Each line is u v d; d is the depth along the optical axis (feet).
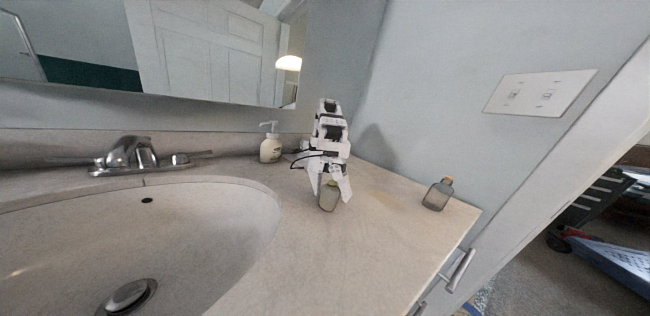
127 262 0.908
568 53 0.946
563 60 0.961
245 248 1.050
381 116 1.997
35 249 0.784
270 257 0.605
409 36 1.671
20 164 0.931
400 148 1.820
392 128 1.886
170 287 0.829
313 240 0.708
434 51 1.497
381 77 1.965
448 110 1.436
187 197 1.160
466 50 1.314
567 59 0.950
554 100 0.984
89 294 0.760
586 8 0.894
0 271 0.710
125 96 1.081
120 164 0.738
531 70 1.057
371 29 1.904
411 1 1.636
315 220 0.836
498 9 1.160
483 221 1.290
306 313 0.455
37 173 0.920
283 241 0.683
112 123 1.103
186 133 1.301
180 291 0.816
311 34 1.559
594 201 4.293
